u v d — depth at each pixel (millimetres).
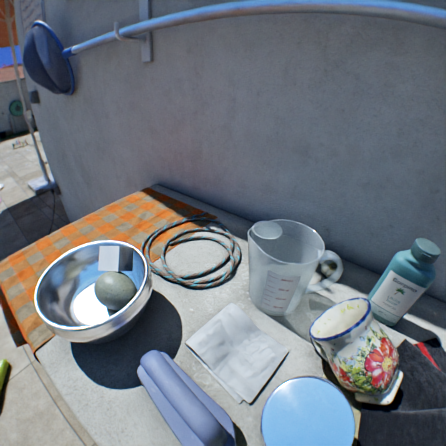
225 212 655
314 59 357
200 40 454
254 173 555
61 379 263
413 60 269
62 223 2022
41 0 687
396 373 243
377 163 383
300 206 525
